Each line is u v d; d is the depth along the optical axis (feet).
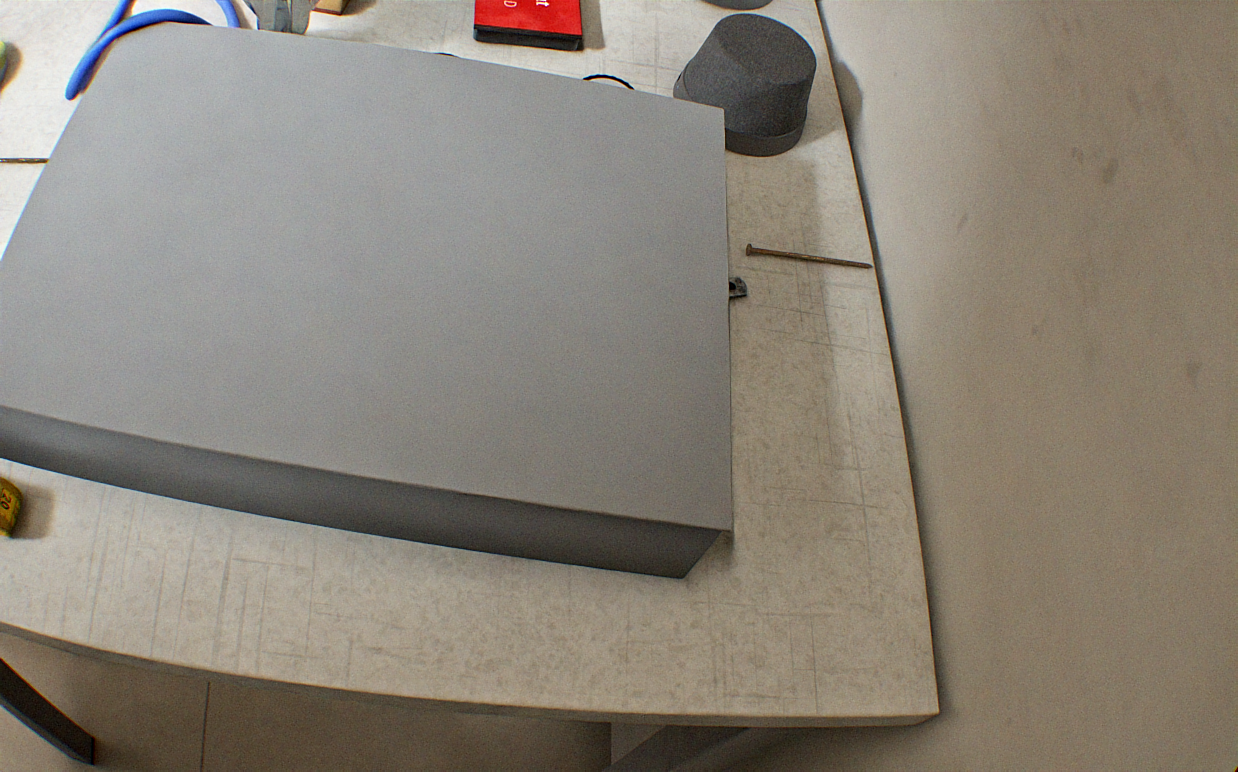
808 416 1.745
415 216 1.490
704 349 1.480
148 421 1.217
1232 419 0.981
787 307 1.866
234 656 1.305
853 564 1.610
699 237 1.595
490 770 3.700
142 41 1.570
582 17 2.192
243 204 1.431
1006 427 1.500
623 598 1.492
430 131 1.589
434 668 1.370
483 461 1.304
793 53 1.990
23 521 1.311
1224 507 0.975
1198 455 1.041
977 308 1.629
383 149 1.547
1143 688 1.062
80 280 1.297
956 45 1.758
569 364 1.413
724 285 1.554
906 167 1.947
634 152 1.664
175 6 1.955
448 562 1.459
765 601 1.541
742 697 1.448
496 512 1.353
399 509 1.365
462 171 1.558
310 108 1.561
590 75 1.989
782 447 1.699
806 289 1.901
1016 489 1.449
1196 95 1.058
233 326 1.321
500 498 1.284
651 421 1.394
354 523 1.419
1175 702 0.987
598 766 3.805
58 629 1.244
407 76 1.646
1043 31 1.451
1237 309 0.985
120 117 1.469
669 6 2.288
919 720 1.530
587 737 3.860
